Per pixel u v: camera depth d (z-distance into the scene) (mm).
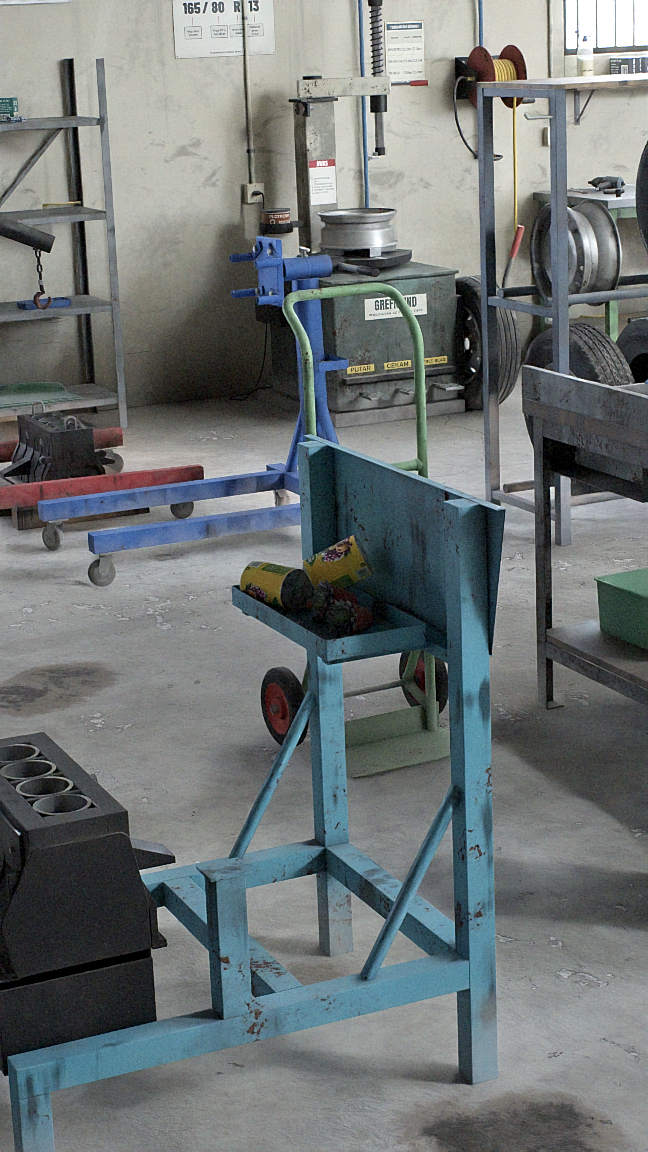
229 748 5230
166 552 7194
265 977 3455
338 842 3998
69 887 3202
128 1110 3505
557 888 4319
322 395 7229
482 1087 3533
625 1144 3338
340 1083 3565
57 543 7248
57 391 9577
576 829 4624
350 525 3803
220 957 3287
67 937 3218
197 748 5239
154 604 6556
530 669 5758
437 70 10232
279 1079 3587
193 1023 3307
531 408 5234
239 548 7208
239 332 10094
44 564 7100
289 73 9919
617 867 4412
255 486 7501
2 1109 3525
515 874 4397
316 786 3986
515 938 4094
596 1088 3514
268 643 6097
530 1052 3645
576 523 7364
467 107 10341
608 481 5123
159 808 4849
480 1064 3540
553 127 6723
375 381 9288
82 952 3234
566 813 4718
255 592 3665
